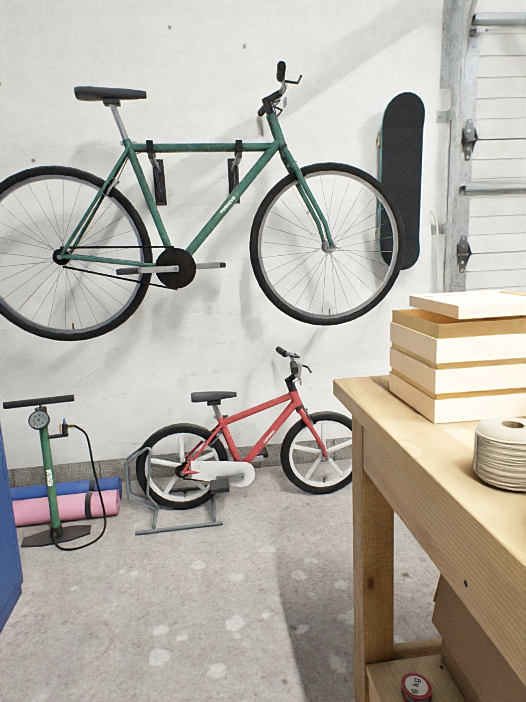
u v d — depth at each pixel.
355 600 1.131
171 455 2.531
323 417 2.218
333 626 1.522
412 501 0.768
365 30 2.258
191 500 2.219
